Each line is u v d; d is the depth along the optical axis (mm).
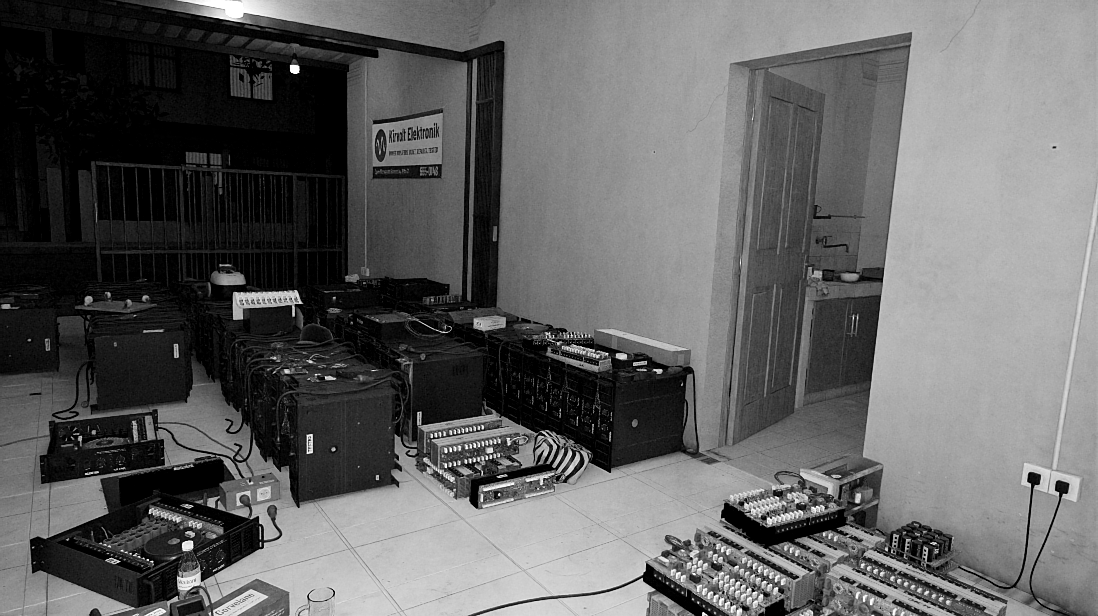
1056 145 2514
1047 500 2595
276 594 2299
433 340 4510
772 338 4390
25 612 2287
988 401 2742
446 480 3326
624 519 3130
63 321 6946
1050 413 2572
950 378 2855
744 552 2419
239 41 7429
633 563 2752
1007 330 2674
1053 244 2536
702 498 3391
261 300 4527
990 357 2728
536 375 4180
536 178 5252
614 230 4541
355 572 2603
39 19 6677
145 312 5055
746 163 3895
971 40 2726
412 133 7005
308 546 2778
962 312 2804
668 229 4136
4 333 4931
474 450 3403
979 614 2124
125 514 2764
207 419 4229
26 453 3597
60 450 3630
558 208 5040
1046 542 2605
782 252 4332
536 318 5351
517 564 2708
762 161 3936
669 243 4135
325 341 4211
